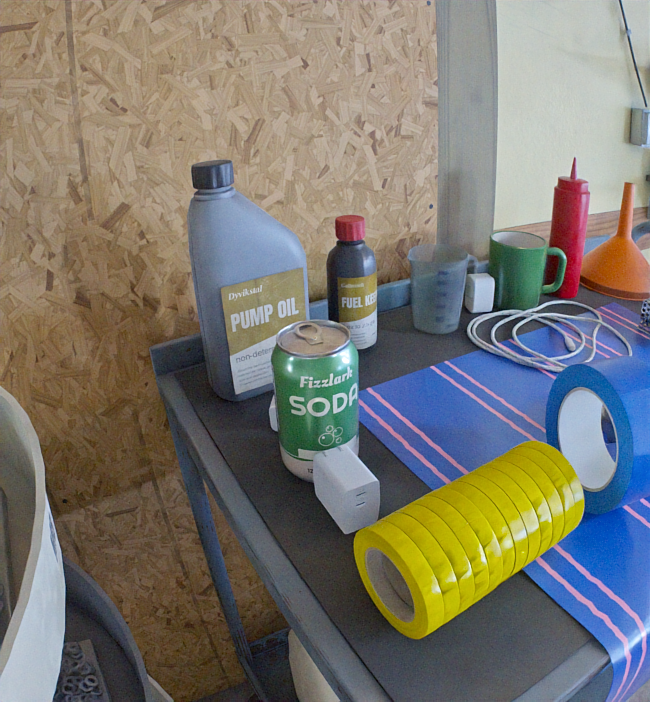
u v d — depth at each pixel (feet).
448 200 2.569
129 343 2.059
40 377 1.921
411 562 0.897
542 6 2.830
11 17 1.289
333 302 1.931
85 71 1.522
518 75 2.996
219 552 2.477
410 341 2.112
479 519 0.969
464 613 1.045
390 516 1.021
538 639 0.958
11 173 1.552
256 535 1.295
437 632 1.010
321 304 2.206
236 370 1.708
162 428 2.299
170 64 1.657
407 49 2.054
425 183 2.414
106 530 2.373
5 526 1.074
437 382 1.842
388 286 2.338
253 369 1.741
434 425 1.633
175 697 3.244
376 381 1.871
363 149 2.185
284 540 1.266
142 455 2.304
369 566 1.061
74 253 1.797
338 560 1.204
